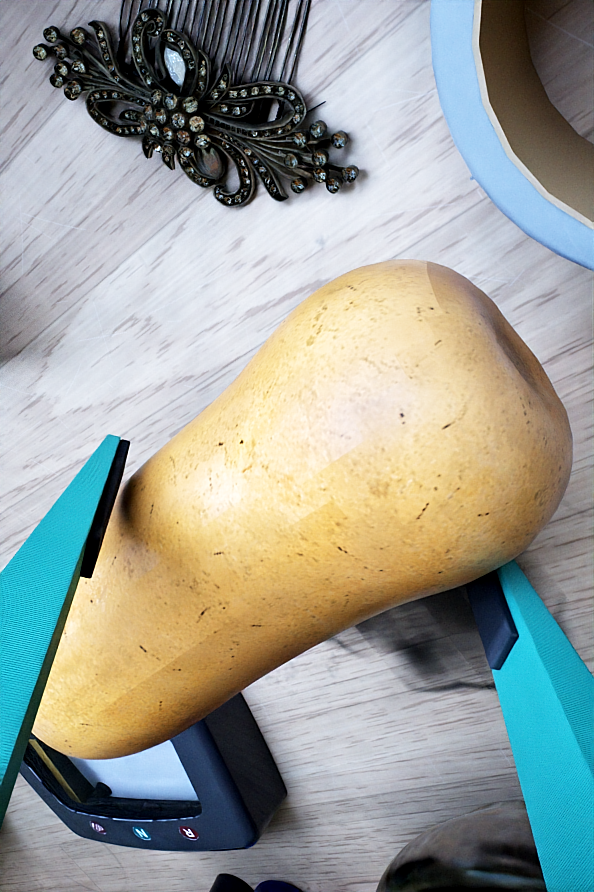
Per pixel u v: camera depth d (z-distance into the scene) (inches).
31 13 9.12
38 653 4.17
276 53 8.24
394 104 8.02
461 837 11.04
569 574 9.84
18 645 4.18
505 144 5.98
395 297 5.14
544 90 7.41
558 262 8.12
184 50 8.40
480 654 11.03
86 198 10.02
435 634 11.15
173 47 8.51
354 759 13.20
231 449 5.57
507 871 10.35
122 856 18.13
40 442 12.54
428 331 4.95
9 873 21.16
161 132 8.54
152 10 8.47
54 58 9.27
